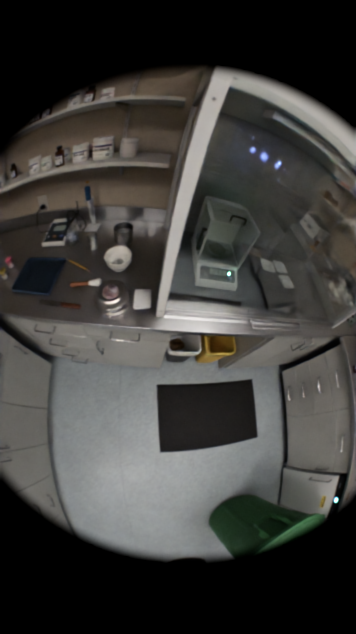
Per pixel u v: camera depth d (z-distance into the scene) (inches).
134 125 17.52
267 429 53.43
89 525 18.29
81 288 26.68
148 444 44.63
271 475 43.08
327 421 34.42
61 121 10.64
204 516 31.54
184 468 42.33
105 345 35.58
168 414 50.66
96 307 25.77
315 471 29.99
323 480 23.53
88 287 27.07
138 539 19.71
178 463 43.00
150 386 54.32
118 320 25.64
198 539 23.29
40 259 27.09
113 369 54.09
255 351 42.57
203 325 28.36
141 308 27.21
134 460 40.70
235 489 39.40
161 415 50.08
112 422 45.56
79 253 30.11
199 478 40.95
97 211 33.95
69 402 44.51
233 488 39.62
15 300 22.07
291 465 40.51
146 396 52.43
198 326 28.09
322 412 37.66
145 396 52.36
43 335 31.32
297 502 26.31
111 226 35.62
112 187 29.53
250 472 43.68
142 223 37.98
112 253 29.52
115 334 30.33
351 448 20.80
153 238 35.91
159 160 19.98
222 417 53.26
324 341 41.89
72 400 45.19
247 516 22.97
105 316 25.44
